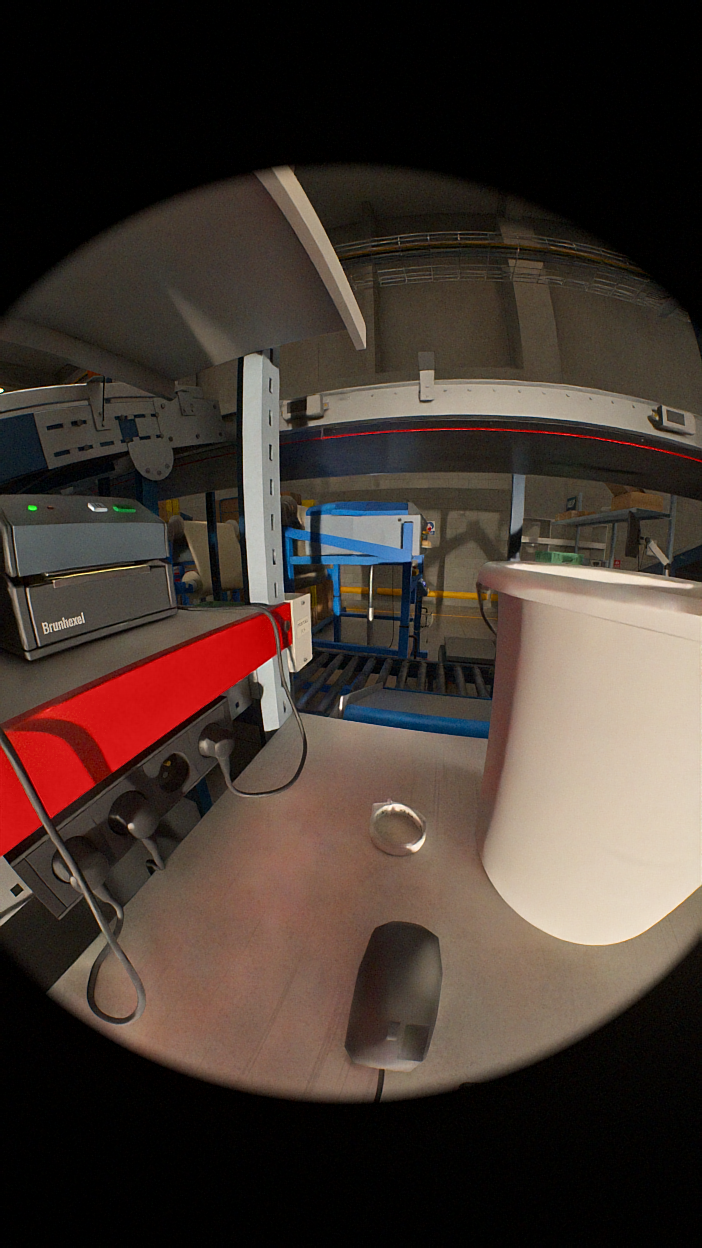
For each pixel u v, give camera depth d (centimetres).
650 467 80.8
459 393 73.2
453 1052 9.0
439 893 21.7
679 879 9.1
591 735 12.4
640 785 10.3
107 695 18.1
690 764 8.5
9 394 29.7
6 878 11.6
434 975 13.3
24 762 12.1
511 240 327.7
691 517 406.6
